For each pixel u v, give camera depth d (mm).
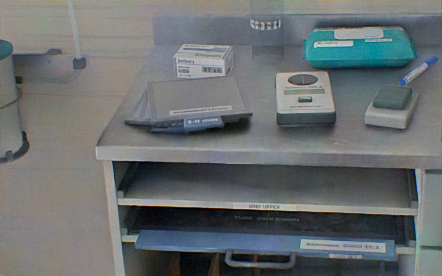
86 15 1778
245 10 1723
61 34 1805
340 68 1602
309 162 1331
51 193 1983
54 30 1803
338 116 1424
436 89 1498
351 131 1374
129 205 1516
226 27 1719
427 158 1299
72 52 1819
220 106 1429
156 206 1530
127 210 1504
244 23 1710
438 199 1328
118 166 1439
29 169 1963
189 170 1509
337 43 1581
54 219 2013
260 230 1445
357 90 1512
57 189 1976
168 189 1454
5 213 2025
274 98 1500
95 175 1944
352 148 1323
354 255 1371
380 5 1680
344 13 1697
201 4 1731
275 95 1511
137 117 1443
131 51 1798
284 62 1643
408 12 1678
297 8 1706
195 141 1370
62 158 1937
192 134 1393
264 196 1419
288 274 1906
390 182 1439
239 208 1411
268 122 1418
